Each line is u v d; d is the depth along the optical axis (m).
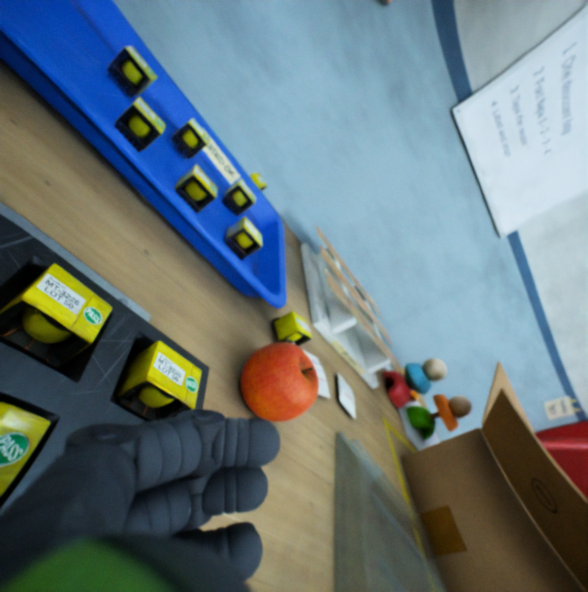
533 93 0.616
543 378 1.129
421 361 1.043
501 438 0.476
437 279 0.861
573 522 0.390
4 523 0.054
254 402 0.277
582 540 0.389
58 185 0.237
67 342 0.167
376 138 0.652
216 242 0.322
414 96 0.612
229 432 0.099
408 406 0.819
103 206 0.265
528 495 0.442
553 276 0.875
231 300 0.360
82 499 0.056
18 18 0.304
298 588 0.238
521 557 0.439
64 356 0.159
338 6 0.534
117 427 0.086
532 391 1.170
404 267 0.833
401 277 0.851
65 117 0.278
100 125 0.260
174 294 0.285
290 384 0.269
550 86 0.614
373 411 0.578
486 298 0.907
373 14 0.542
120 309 0.197
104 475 0.064
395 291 0.876
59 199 0.231
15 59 0.258
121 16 0.413
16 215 0.185
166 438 0.088
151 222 0.309
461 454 0.527
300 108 0.615
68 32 0.355
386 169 0.689
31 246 0.169
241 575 0.100
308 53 0.566
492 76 0.602
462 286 0.878
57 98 0.267
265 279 0.424
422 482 0.536
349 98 0.609
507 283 0.880
